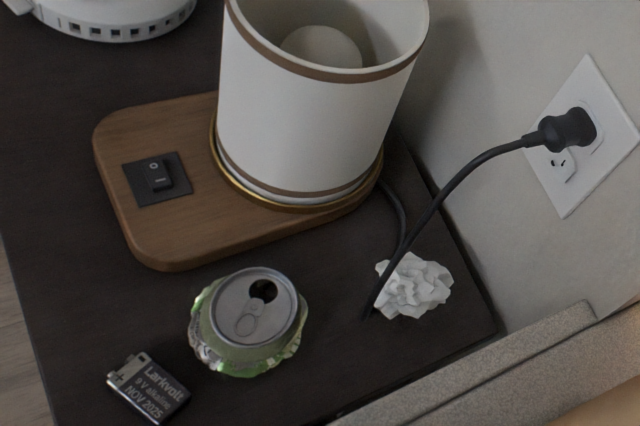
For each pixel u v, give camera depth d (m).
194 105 0.541
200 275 0.502
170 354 0.467
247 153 0.484
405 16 0.493
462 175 0.409
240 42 0.406
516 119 0.524
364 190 0.570
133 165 0.495
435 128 0.625
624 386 0.120
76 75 0.538
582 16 0.440
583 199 0.478
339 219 0.575
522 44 0.496
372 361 0.526
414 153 0.670
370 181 0.570
